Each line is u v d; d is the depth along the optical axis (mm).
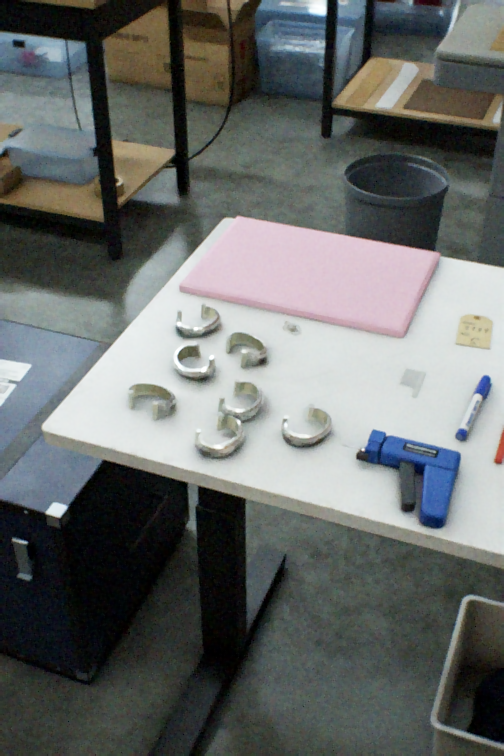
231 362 1408
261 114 4431
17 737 1863
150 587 2167
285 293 1538
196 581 2181
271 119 4382
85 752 1837
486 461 1233
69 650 1898
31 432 1833
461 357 1417
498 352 1427
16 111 4473
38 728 1879
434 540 1133
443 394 1345
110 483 1823
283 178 3880
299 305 1510
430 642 2043
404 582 2177
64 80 4804
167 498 2024
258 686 1956
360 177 2993
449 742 1683
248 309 1523
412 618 2094
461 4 5865
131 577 2035
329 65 4010
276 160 4020
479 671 1977
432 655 2016
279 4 4720
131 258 3363
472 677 1967
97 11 2848
